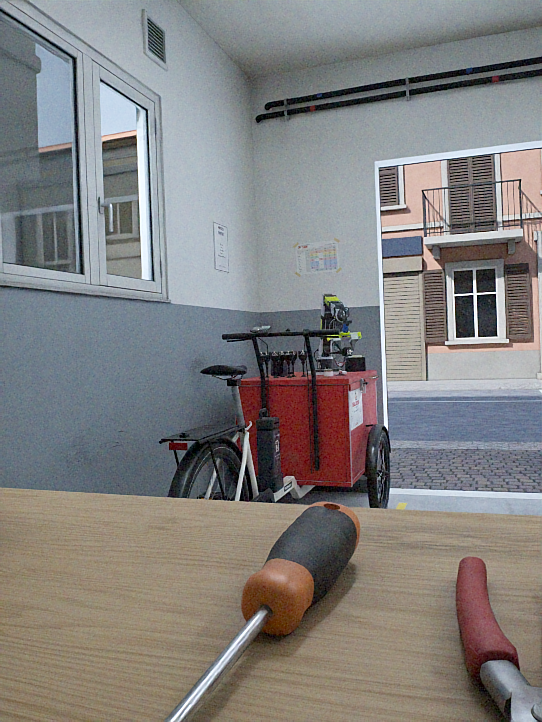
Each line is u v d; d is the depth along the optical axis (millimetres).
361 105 4039
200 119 3507
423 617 258
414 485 4291
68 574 324
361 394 3446
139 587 303
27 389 2127
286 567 259
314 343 4203
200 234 3468
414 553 336
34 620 268
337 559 284
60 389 2293
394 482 4393
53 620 268
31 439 2138
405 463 5054
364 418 3511
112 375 2616
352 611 267
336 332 2989
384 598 279
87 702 203
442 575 303
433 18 3542
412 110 3931
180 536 384
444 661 221
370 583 297
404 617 258
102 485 2523
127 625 261
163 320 3044
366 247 4061
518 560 318
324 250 4155
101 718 194
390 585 293
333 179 4119
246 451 2505
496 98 3758
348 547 302
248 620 232
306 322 4216
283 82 4212
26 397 2121
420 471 4713
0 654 238
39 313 2196
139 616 269
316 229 4171
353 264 4094
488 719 185
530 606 263
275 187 4258
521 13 3505
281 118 4226
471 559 288
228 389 3777
